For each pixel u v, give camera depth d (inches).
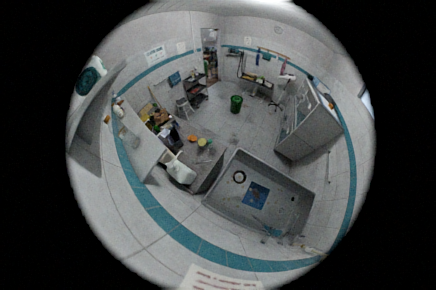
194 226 10.08
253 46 61.23
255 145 74.74
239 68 96.03
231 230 14.76
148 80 42.52
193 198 23.55
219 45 72.43
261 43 53.44
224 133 80.18
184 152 34.68
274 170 31.76
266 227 15.06
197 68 73.88
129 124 16.34
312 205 21.02
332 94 26.09
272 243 11.69
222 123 85.24
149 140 14.02
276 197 36.69
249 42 58.83
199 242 6.76
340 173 13.83
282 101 97.67
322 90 28.02
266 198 36.58
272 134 79.85
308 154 45.57
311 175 34.90
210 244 7.21
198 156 33.97
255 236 15.04
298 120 46.44
